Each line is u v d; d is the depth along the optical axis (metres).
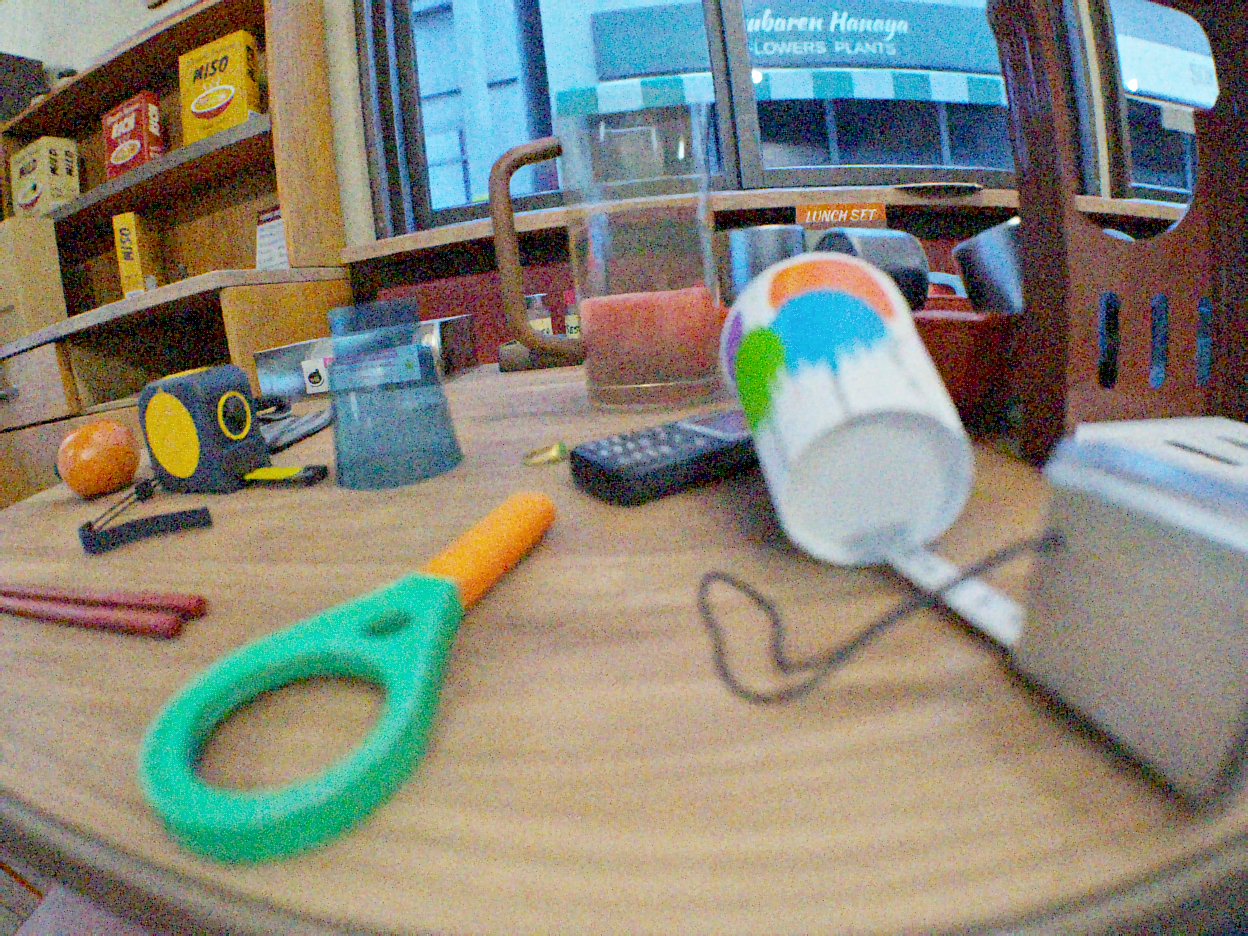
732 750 0.100
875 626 0.105
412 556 0.200
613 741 0.107
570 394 0.468
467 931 0.069
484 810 0.092
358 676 0.133
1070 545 0.086
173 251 1.153
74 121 1.033
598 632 0.145
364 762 0.089
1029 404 0.214
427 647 0.122
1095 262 0.206
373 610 0.143
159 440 0.306
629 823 0.087
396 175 1.098
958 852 0.069
